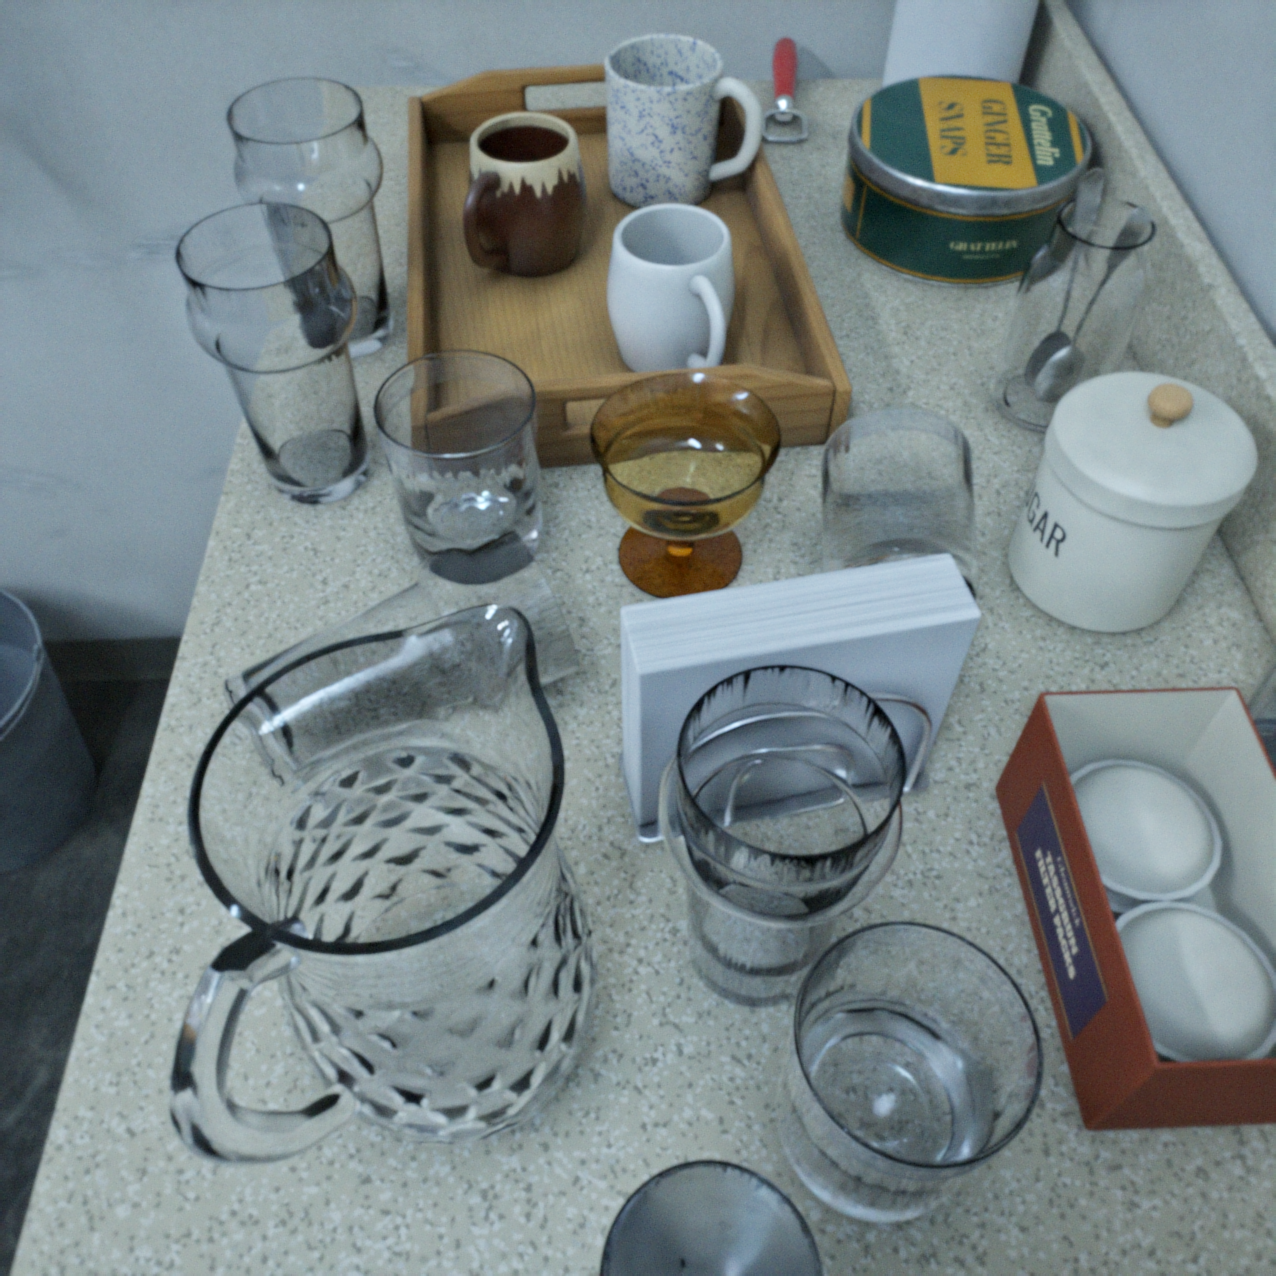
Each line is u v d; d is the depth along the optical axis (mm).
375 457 717
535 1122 470
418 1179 457
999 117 832
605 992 504
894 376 767
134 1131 468
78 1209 450
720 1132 468
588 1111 473
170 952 516
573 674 613
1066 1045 485
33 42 1006
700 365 713
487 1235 444
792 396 689
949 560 491
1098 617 620
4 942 1477
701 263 683
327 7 993
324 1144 465
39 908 1507
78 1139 466
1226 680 611
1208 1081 419
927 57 905
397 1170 459
